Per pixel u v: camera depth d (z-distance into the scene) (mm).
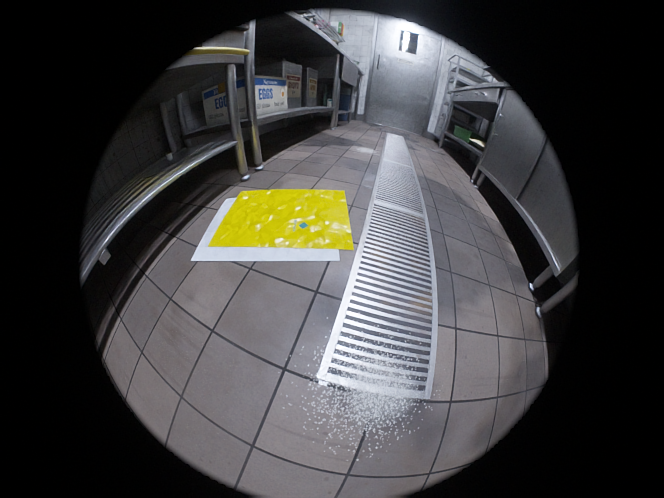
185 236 391
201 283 307
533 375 157
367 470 119
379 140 1182
